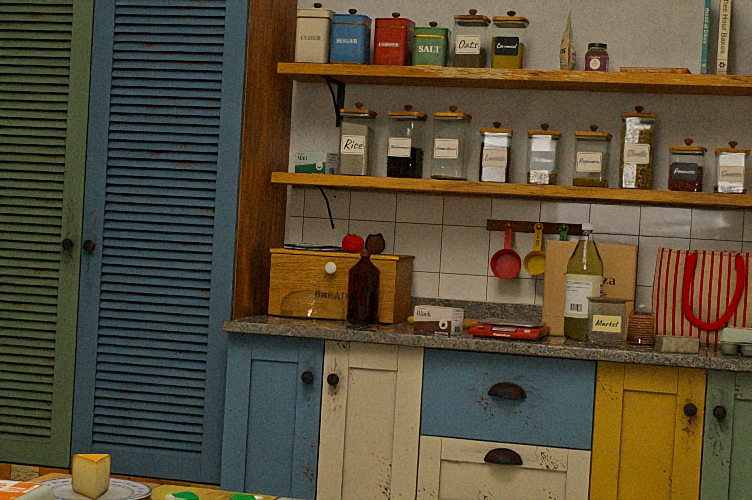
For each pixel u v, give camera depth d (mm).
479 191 3833
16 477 3917
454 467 3542
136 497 1844
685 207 3922
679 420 3399
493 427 3509
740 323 3637
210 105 3775
